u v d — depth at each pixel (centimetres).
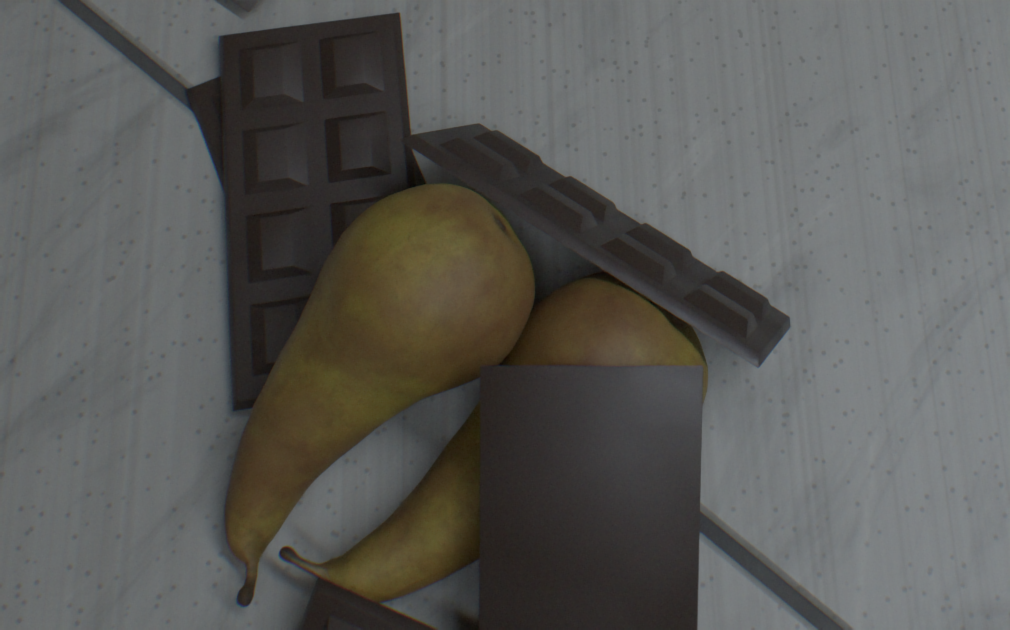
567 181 51.3
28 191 52.5
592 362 44.9
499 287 44.9
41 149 53.1
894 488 50.0
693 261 51.7
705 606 48.2
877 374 51.5
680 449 44.3
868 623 48.2
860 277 52.9
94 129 53.5
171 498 48.6
